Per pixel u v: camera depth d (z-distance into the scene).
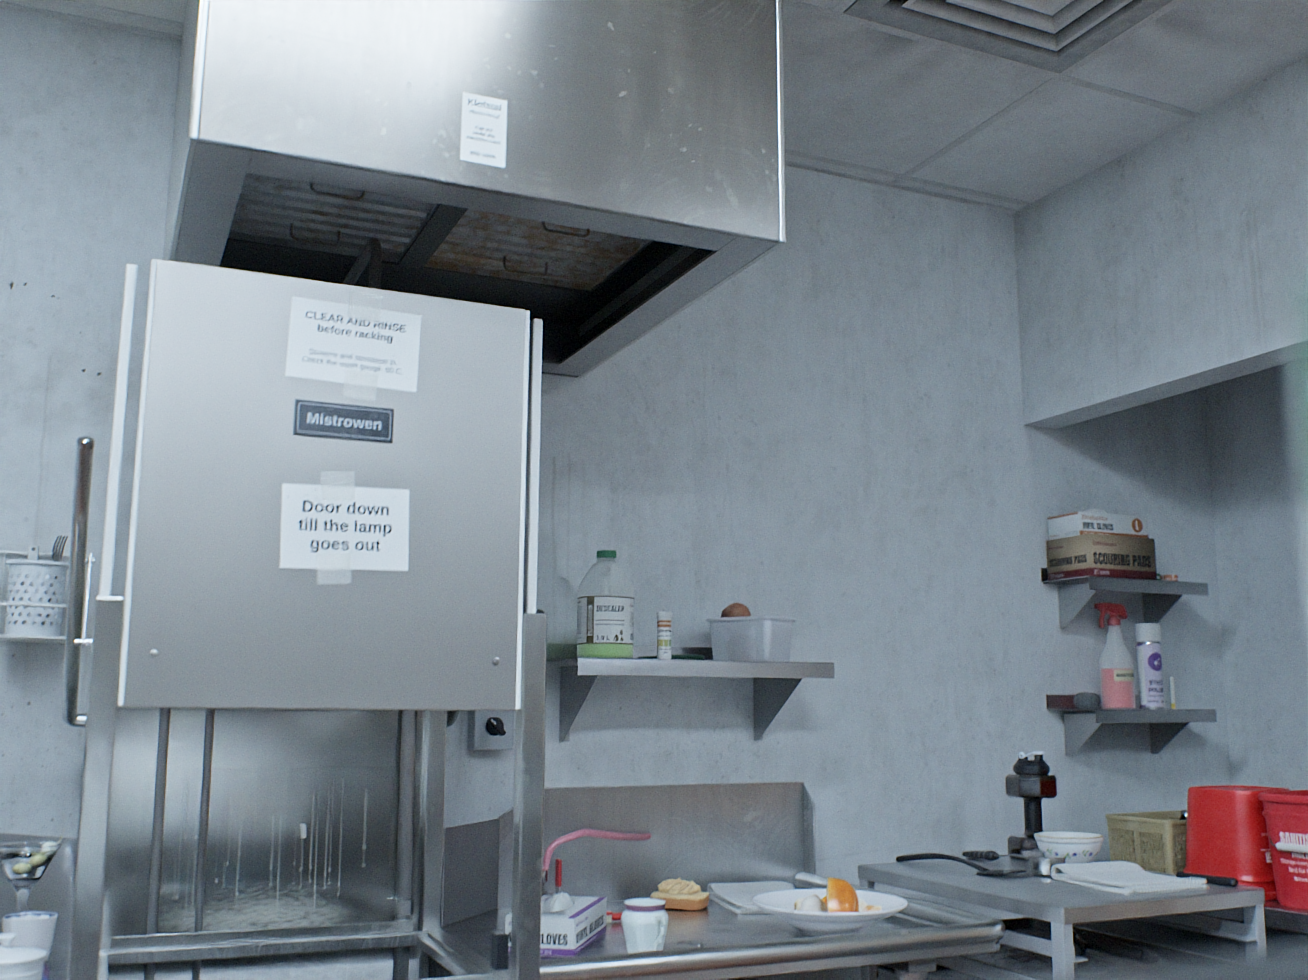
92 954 1.619
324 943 2.254
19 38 2.533
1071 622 3.448
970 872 2.666
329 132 1.772
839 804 3.054
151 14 2.564
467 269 2.600
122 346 1.789
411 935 2.321
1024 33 2.617
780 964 2.061
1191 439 3.755
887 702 3.157
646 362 3.022
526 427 1.993
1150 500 3.644
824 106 2.963
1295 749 3.419
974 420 3.415
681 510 2.999
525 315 2.024
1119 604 3.383
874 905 2.374
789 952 2.059
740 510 3.066
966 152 3.202
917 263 3.417
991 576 3.356
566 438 2.904
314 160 1.761
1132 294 3.139
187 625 1.738
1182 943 3.440
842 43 2.677
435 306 1.963
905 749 3.158
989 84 2.848
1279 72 2.768
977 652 3.298
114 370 2.514
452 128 1.852
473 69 1.881
